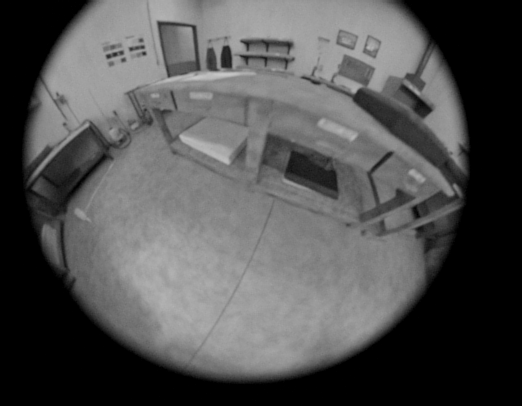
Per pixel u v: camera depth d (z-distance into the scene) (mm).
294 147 1148
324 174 881
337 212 655
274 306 361
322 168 930
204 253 606
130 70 1136
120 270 336
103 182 833
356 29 748
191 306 326
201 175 1067
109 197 731
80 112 611
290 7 1001
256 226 769
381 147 227
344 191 777
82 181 739
